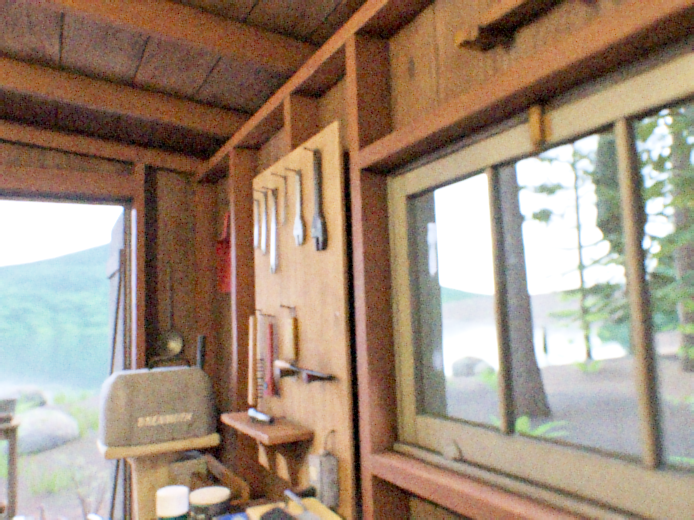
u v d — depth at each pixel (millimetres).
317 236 1375
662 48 712
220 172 2455
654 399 732
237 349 2033
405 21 1243
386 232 1268
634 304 743
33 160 2397
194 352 2621
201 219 2606
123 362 2580
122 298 2614
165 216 2622
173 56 1731
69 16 1540
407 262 1205
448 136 1042
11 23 1592
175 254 2626
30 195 2403
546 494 847
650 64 725
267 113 1777
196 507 1507
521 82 827
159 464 1965
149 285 2560
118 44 1677
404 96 1261
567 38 755
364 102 1275
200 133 2379
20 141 2326
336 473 1287
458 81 1096
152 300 2559
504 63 986
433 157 1127
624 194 758
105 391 1903
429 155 1139
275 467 1634
